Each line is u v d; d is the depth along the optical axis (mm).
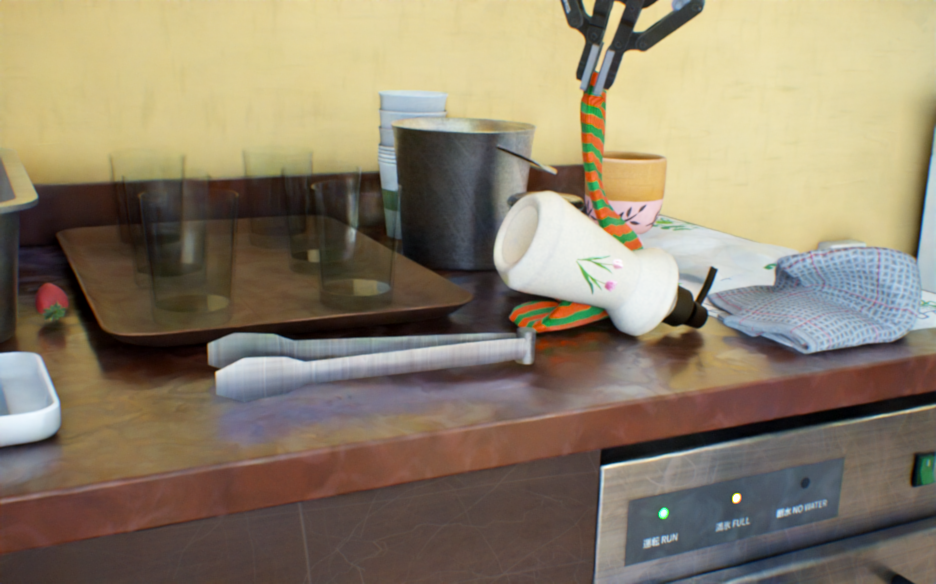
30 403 607
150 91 1076
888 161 1558
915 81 1545
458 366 683
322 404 628
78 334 751
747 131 1428
